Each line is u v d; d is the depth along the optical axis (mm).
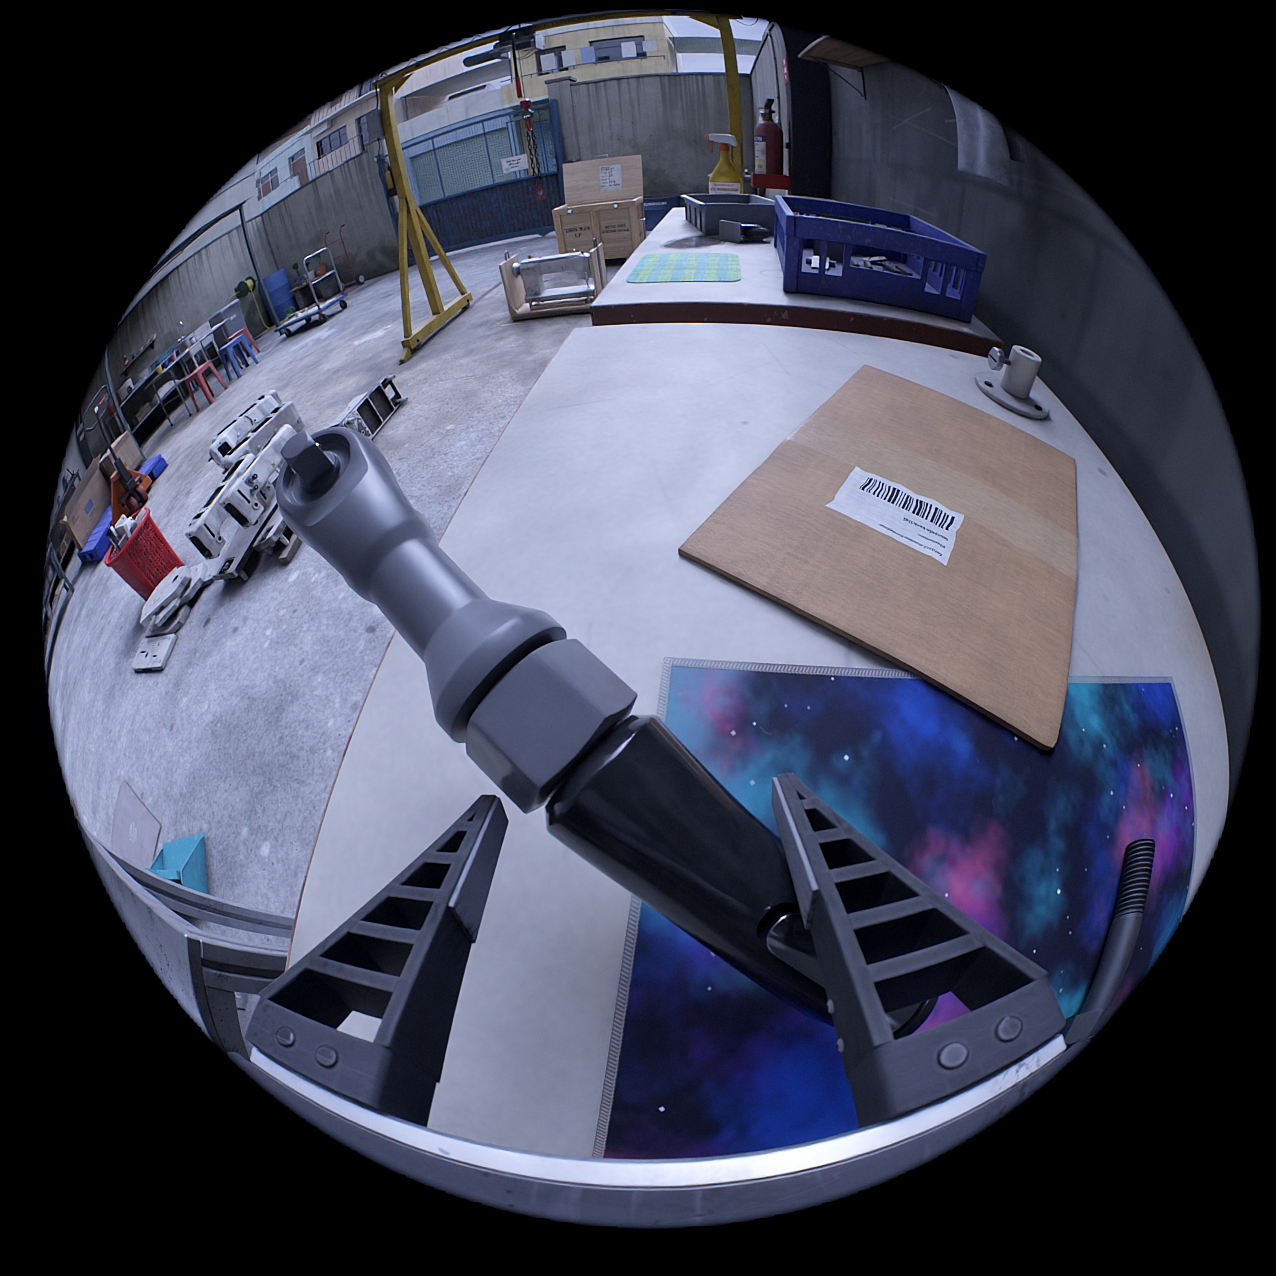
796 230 440
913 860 146
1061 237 271
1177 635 184
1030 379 317
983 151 255
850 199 1032
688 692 196
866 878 71
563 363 407
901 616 205
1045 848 137
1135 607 201
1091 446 304
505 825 107
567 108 3552
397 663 220
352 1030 117
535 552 257
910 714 181
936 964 51
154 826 843
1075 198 187
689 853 89
